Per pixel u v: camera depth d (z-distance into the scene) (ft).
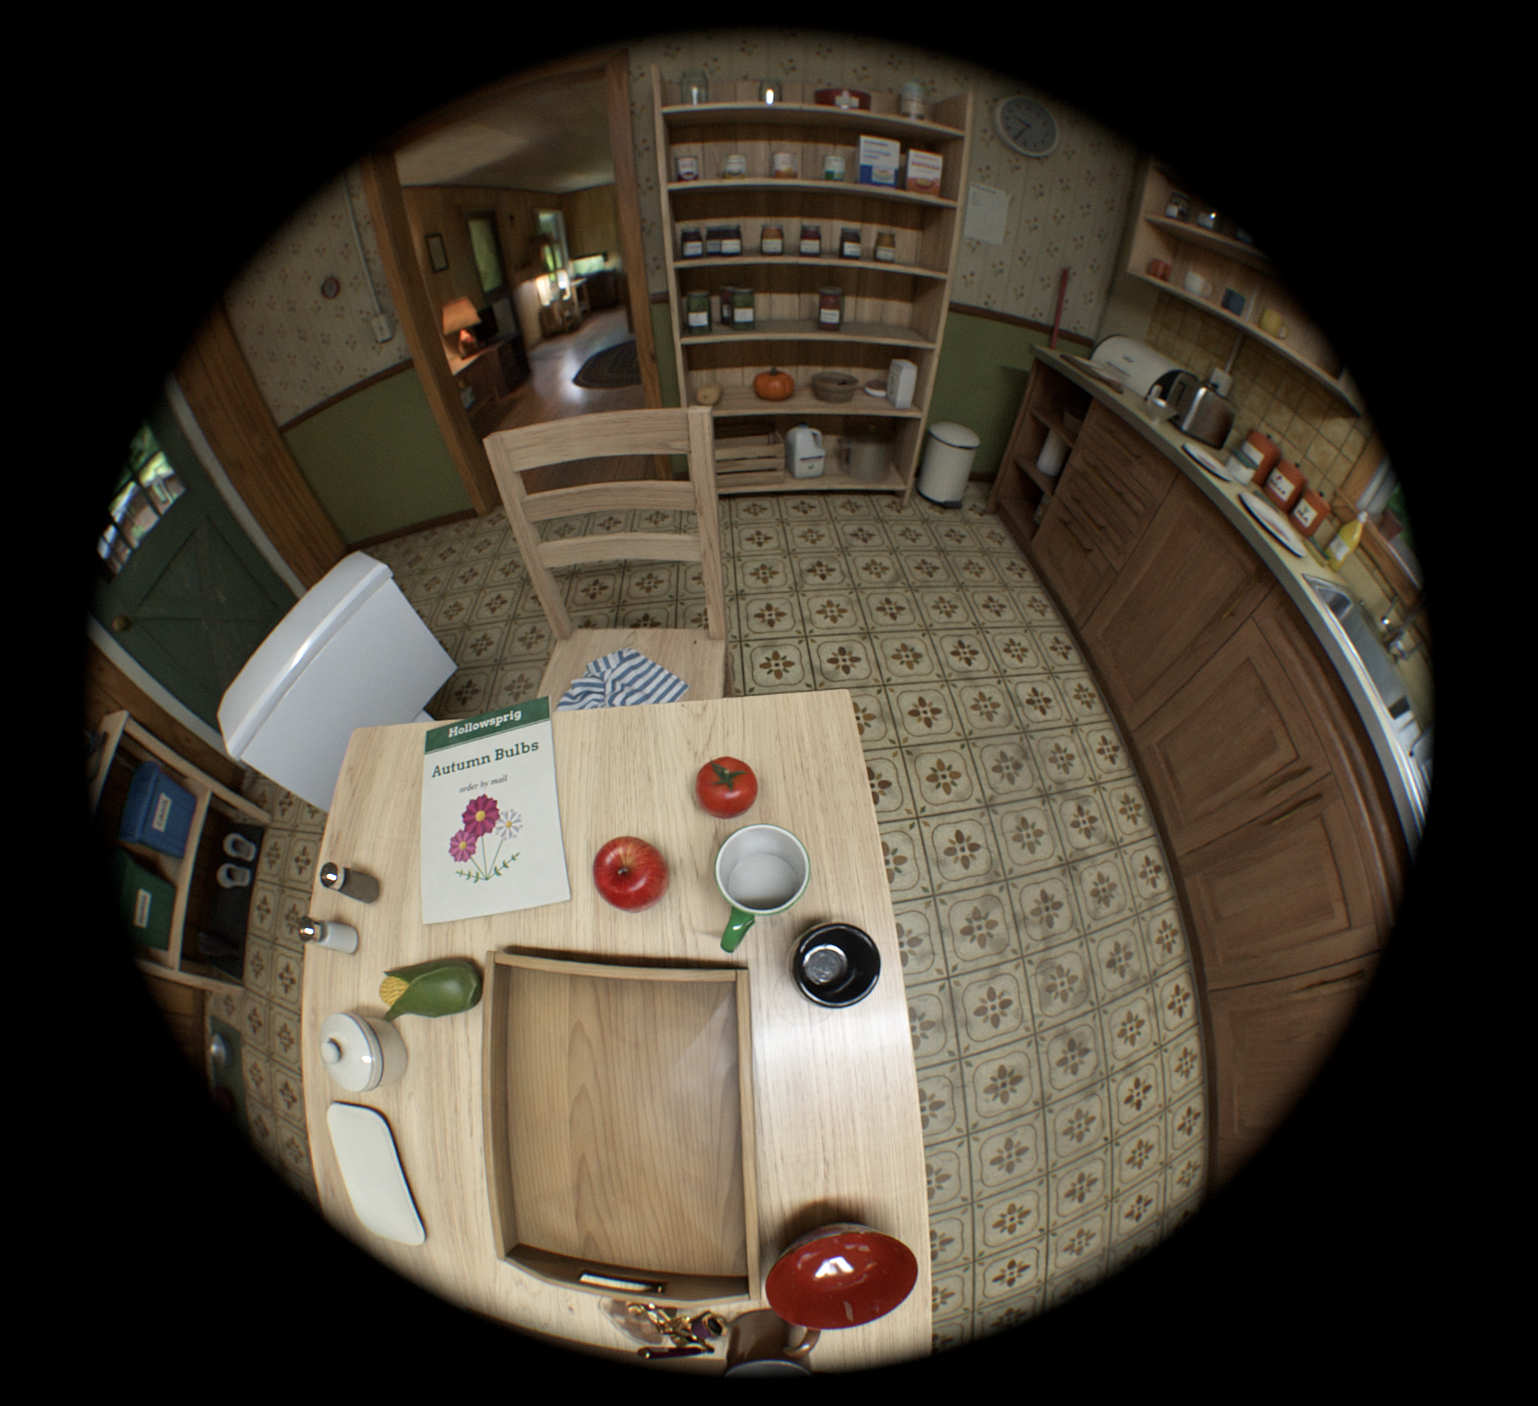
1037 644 5.208
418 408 5.051
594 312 18.778
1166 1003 2.774
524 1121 0.964
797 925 1.397
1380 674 1.497
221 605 3.750
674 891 1.461
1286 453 2.315
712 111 2.045
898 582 5.765
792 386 5.339
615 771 1.704
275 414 3.992
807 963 1.308
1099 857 3.719
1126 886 3.518
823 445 6.727
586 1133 0.967
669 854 1.532
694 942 1.367
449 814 1.571
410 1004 1.026
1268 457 2.392
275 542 4.775
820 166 3.037
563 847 1.528
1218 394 2.617
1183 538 2.992
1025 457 5.660
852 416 6.291
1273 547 1.964
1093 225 3.061
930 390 5.050
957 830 3.986
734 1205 0.846
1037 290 4.239
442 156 3.616
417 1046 1.072
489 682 4.984
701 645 3.280
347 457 5.268
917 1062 2.880
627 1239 0.744
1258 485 2.685
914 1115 1.021
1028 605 5.585
